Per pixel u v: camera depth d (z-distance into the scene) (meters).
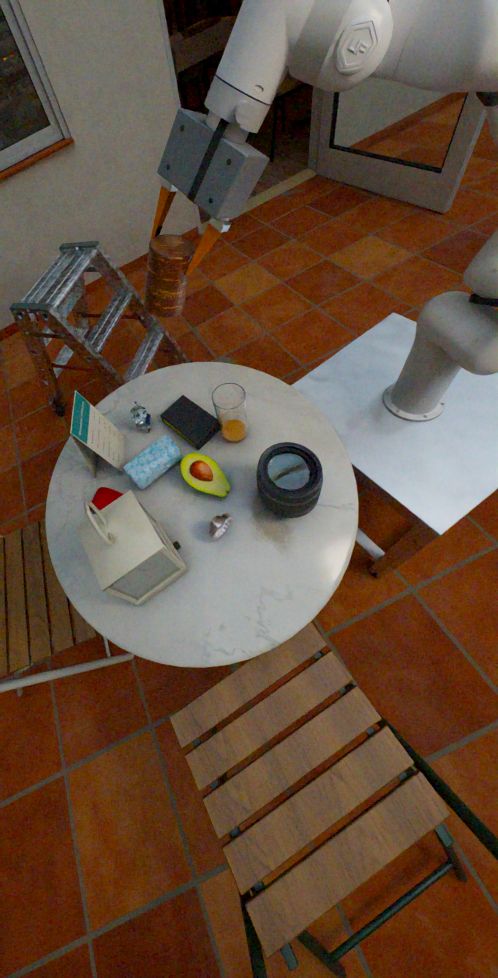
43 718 1.163
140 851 0.925
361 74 0.354
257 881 0.554
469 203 1.961
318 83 0.372
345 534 0.578
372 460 0.806
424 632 1.002
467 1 0.351
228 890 0.845
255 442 0.724
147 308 0.621
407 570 1.096
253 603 0.561
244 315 1.992
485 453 0.744
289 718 0.649
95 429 0.721
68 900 0.914
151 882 0.889
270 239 2.341
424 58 0.394
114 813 0.982
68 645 0.837
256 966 0.503
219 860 0.875
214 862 0.876
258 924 0.530
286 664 0.695
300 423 0.718
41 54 1.681
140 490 0.741
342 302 1.823
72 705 1.160
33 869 0.966
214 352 1.897
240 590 0.577
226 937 0.807
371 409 0.878
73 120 1.898
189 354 1.946
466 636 0.972
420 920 0.745
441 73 0.386
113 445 0.771
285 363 1.708
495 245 0.542
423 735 0.892
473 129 1.657
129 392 0.919
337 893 0.525
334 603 1.104
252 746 0.643
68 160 2.015
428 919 0.743
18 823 1.031
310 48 0.344
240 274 2.221
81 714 1.138
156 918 0.853
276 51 0.353
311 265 2.066
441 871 0.722
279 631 0.530
